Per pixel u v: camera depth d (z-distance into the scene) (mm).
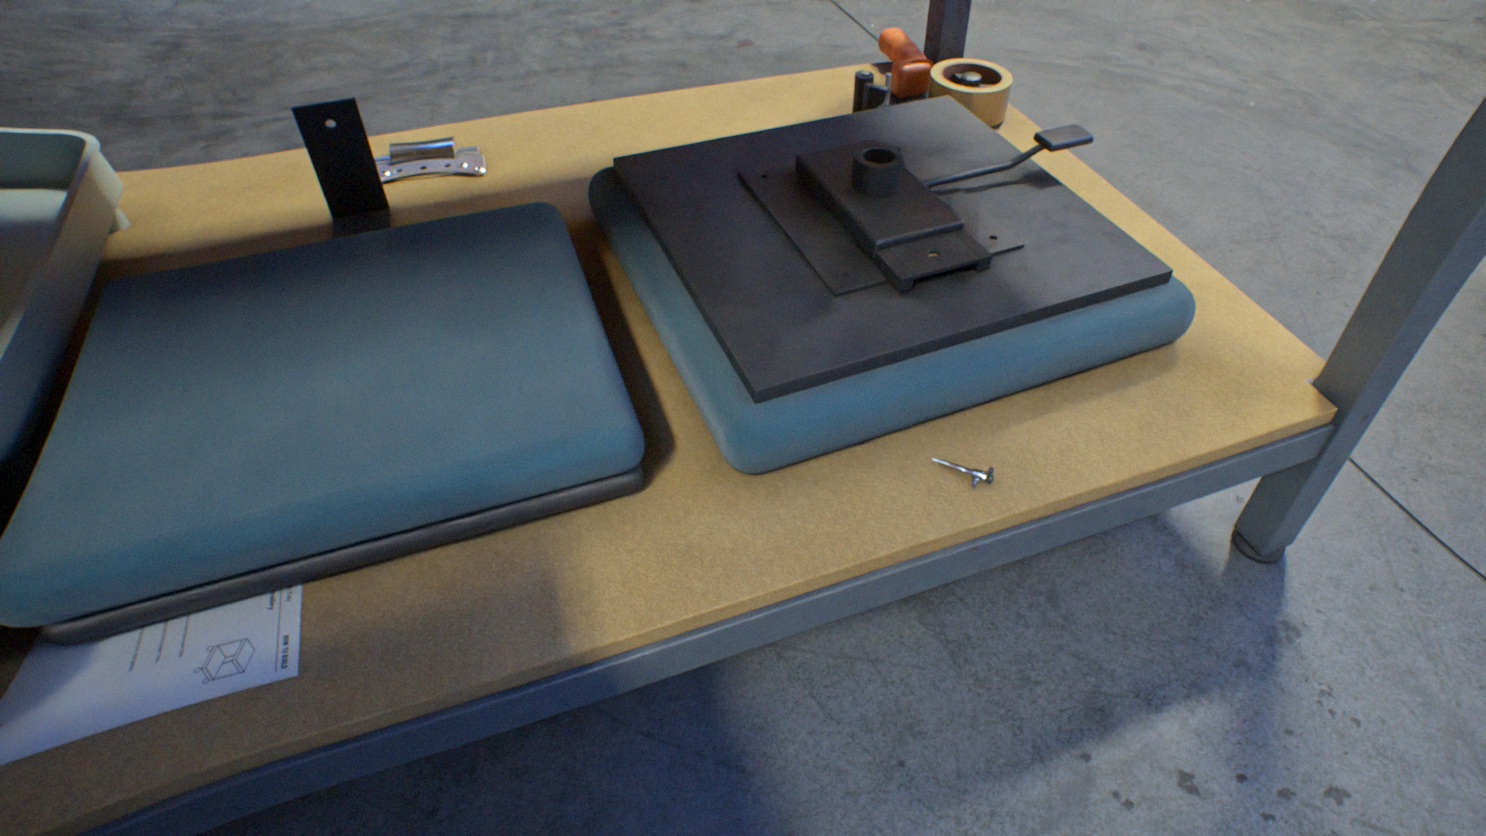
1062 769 745
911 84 1160
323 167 884
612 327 811
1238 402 761
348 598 593
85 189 822
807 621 644
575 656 571
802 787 729
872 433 689
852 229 777
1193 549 919
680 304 740
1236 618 859
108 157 1446
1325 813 721
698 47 1837
